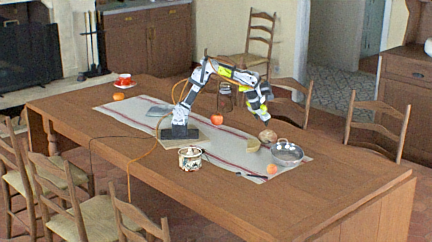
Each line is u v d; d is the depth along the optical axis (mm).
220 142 2991
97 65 5573
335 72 6900
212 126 3201
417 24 4631
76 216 2523
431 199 3966
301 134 3101
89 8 5539
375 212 2495
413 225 3646
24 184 3043
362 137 5003
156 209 3819
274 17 5637
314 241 2188
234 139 3029
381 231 2597
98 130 3141
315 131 5128
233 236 3517
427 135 4313
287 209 2346
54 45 5243
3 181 3332
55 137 3600
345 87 6345
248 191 2490
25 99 4977
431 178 4267
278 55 5884
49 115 3372
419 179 4251
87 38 5619
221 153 2860
